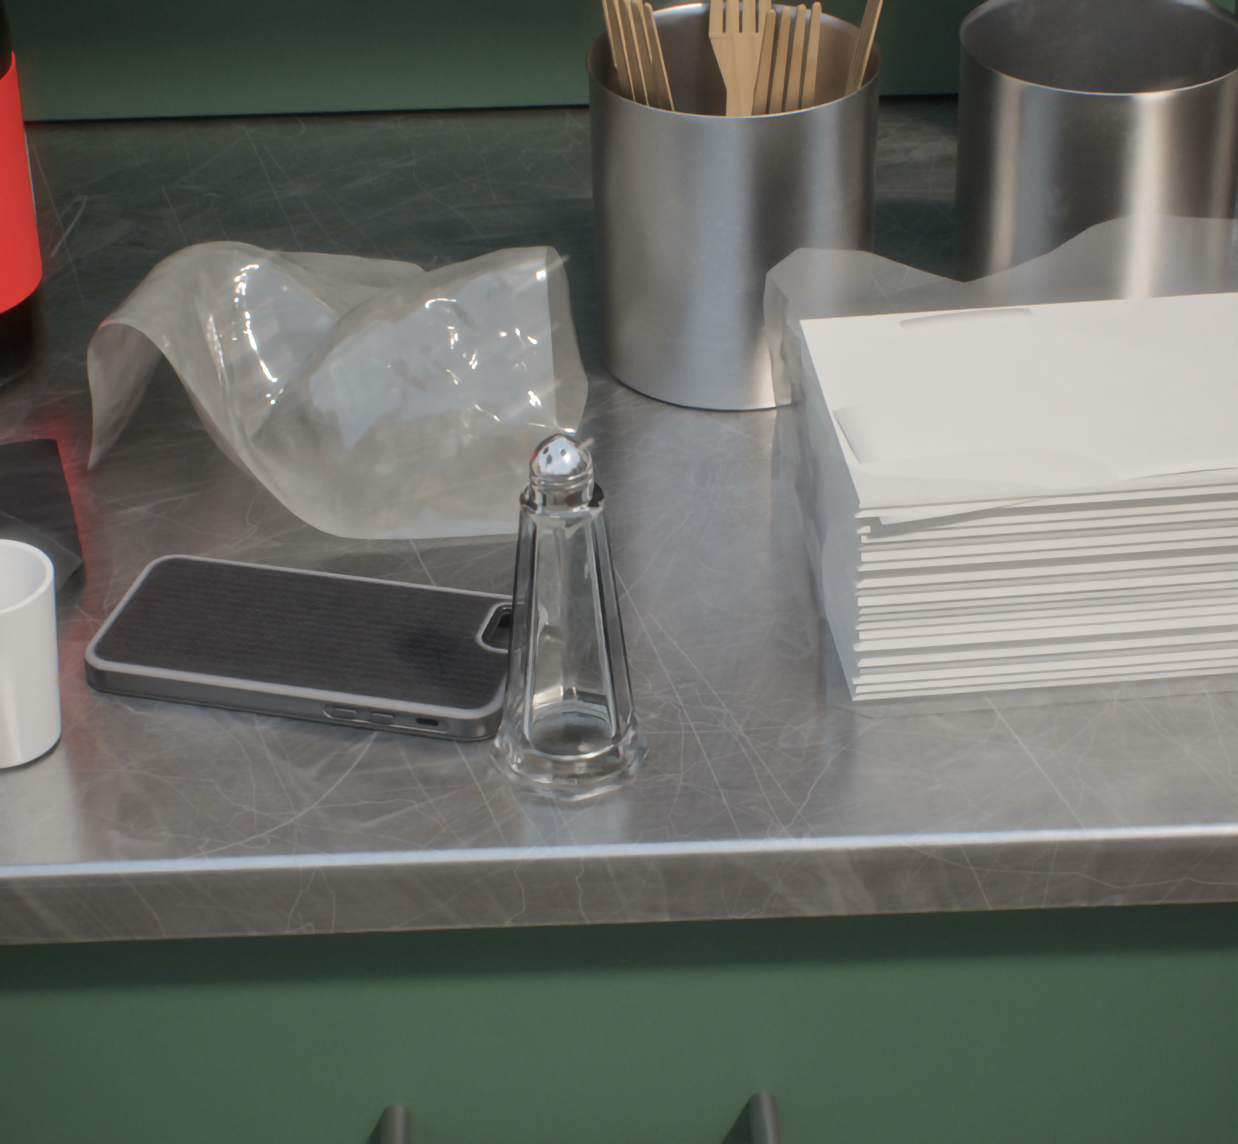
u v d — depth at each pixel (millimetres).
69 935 922
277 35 1357
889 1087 992
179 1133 992
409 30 1358
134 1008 963
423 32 1359
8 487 1097
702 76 1179
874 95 1109
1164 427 970
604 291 1149
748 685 985
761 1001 971
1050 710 970
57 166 1339
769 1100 988
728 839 915
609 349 1159
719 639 1008
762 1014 973
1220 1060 990
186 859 912
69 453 1122
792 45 1065
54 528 1070
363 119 1377
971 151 1136
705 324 1120
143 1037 970
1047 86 1196
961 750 952
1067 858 919
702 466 1106
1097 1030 982
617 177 1111
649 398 1150
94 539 1069
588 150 1344
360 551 1060
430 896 918
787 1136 1001
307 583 1023
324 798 936
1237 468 949
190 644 992
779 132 1080
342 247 1265
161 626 1001
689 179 1090
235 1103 986
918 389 995
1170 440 963
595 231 1147
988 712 970
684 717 970
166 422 1141
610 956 959
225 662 983
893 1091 993
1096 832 916
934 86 1381
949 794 933
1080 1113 1001
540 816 927
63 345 1195
